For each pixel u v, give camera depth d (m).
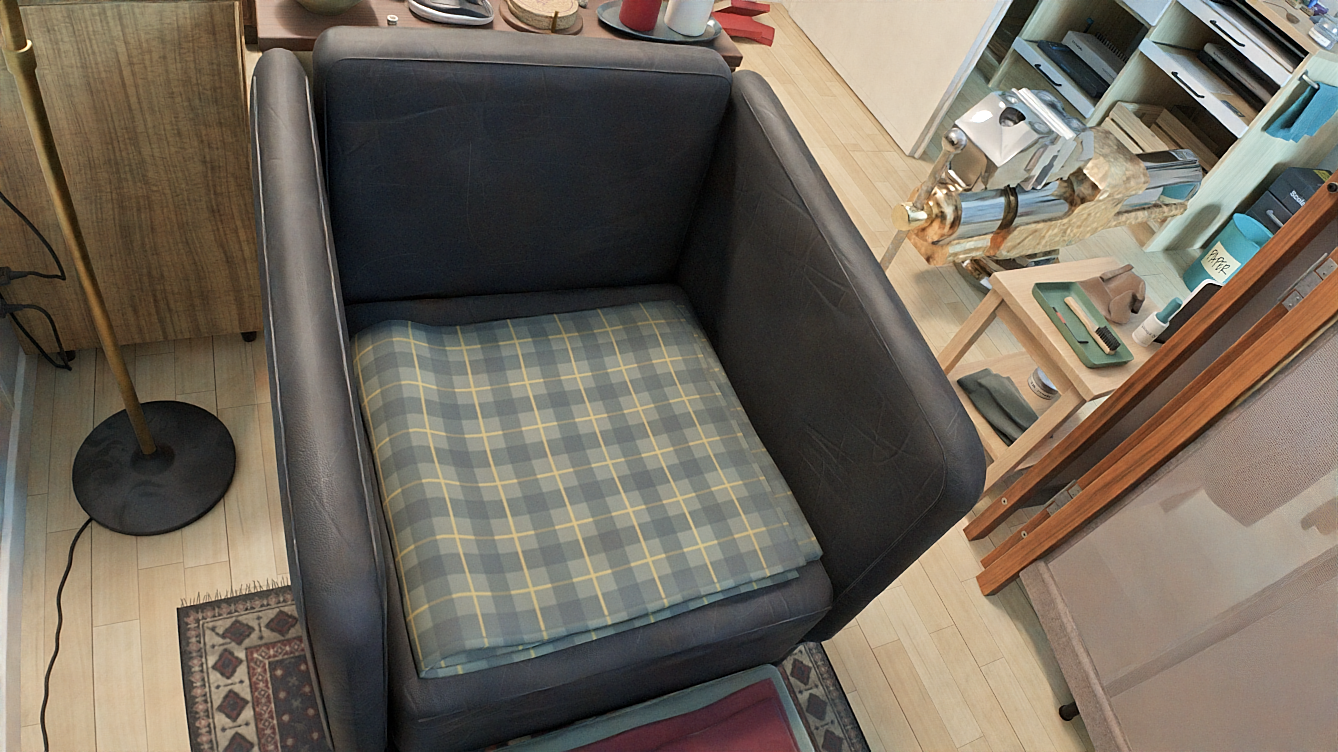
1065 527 1.364
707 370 1.113
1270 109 2.226
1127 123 2.702
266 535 1.249
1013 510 1.551
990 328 2.128
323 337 0.654
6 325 1.204
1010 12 3.453
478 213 1.044
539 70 0.940
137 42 0.937
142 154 1.058
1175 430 1.161
